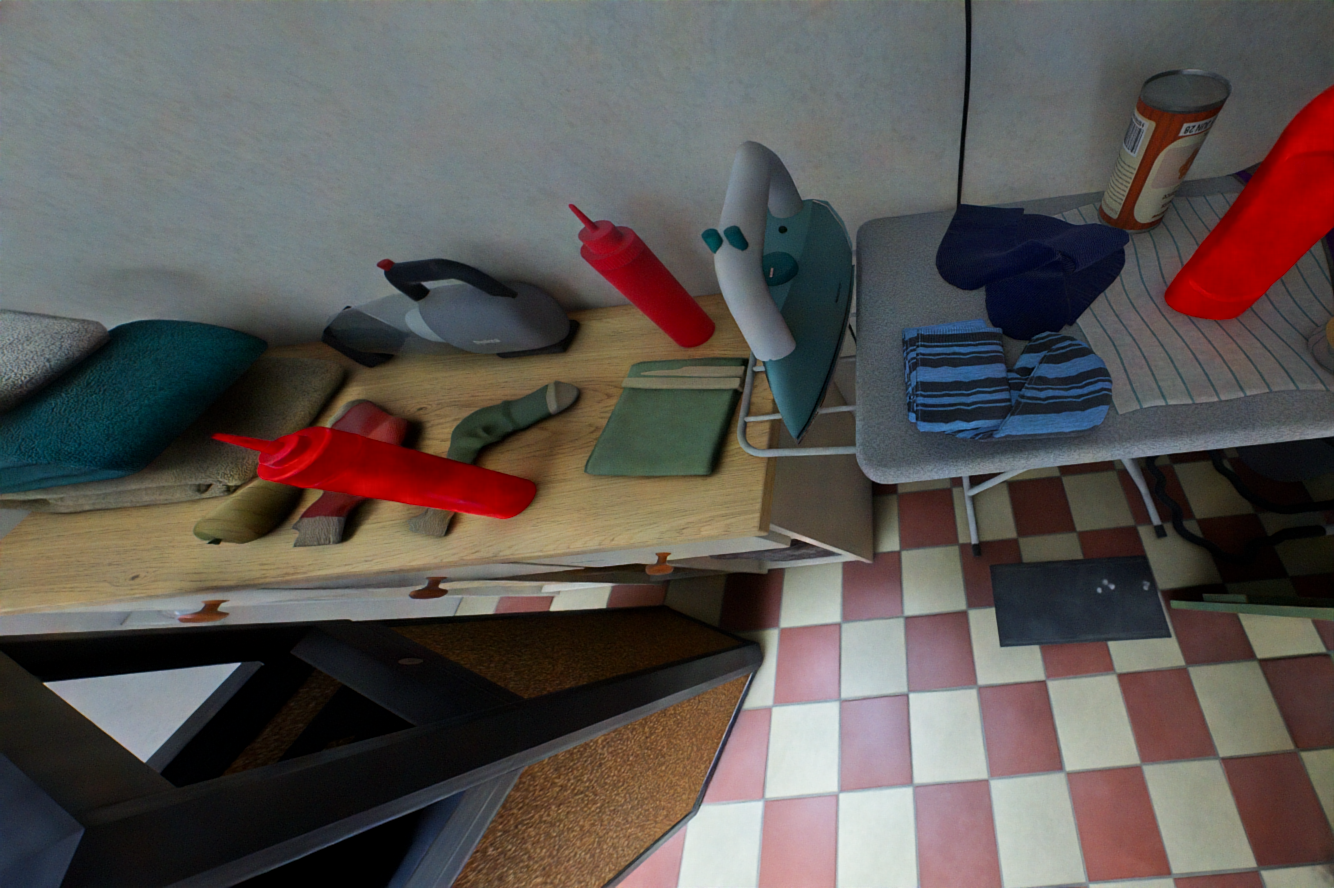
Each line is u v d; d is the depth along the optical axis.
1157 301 0.336
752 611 1.051
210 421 0.475
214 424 0.474
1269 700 0.880
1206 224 0.381
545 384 0.527
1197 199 0.400
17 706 0.273
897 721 0.911
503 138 0.388
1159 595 0.999
